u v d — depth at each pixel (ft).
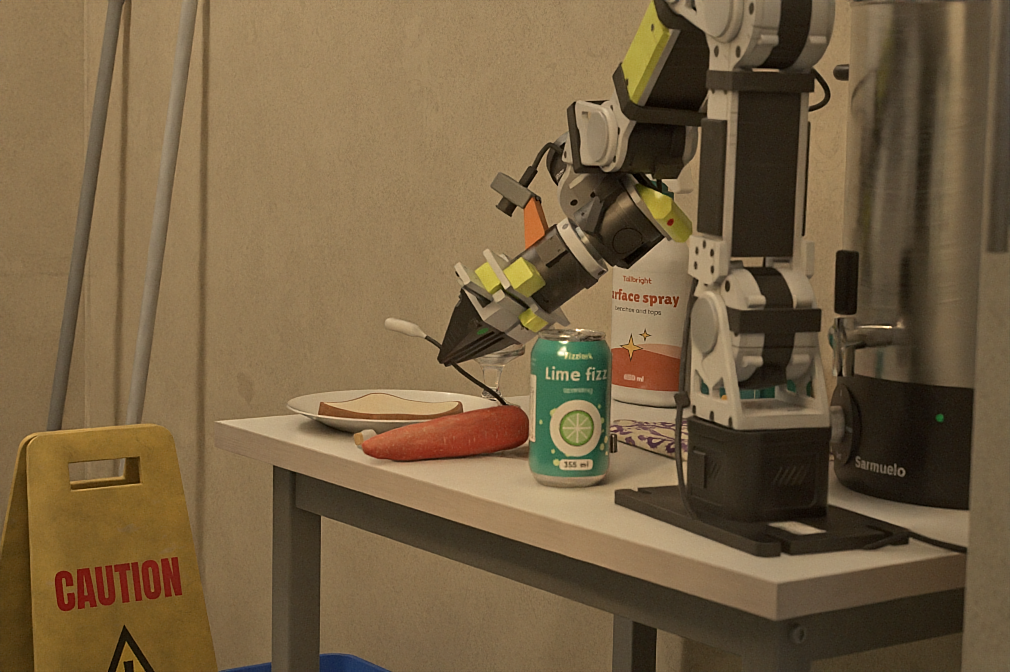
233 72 9.751
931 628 4.848
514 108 7.933
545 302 5.695
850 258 5.105
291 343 9.430
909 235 5.156
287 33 9.319
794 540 4.595
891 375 5.223
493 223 8.084
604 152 5.445
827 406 4.851
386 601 8.871
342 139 8.977
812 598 4.394
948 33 5.051
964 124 5.053
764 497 4.790
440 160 8.365
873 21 5.224
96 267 11.111
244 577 9.913
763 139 4.851
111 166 10.895
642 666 7.177
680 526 4.862
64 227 11.093
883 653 6.478
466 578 8.362
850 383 5.373
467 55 8.172
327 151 9.085
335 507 6.079
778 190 4.884
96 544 8.655
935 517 5.063
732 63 4.790
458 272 5.488
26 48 10.863
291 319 9.419
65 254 11.113
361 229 8.886
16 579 8.840
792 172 4.889
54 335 11.124
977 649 4.006
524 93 7.875
